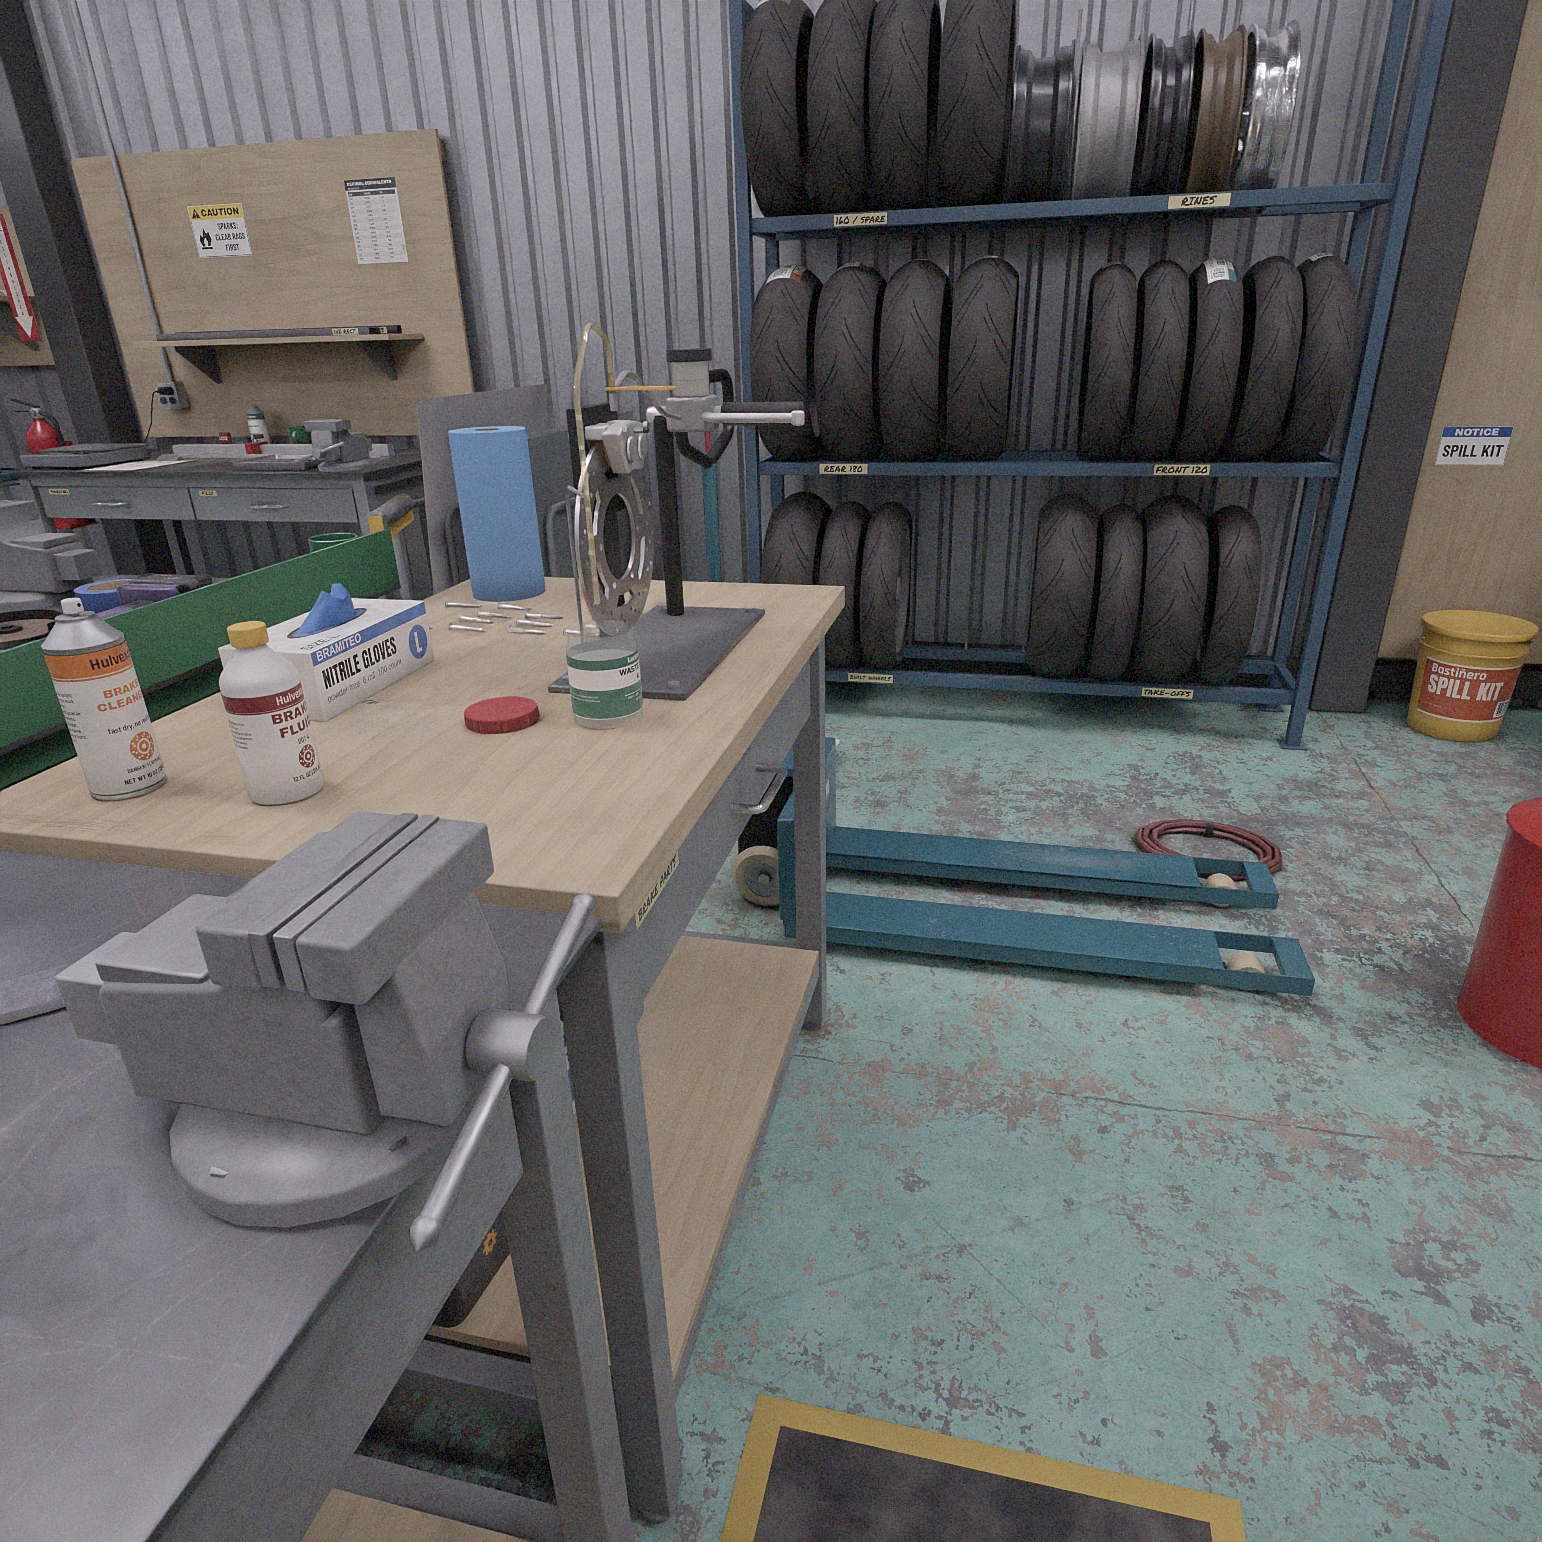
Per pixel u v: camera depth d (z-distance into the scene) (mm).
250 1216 501
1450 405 3201
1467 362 3145
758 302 3130
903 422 3097
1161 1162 1690
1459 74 2798
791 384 3110
